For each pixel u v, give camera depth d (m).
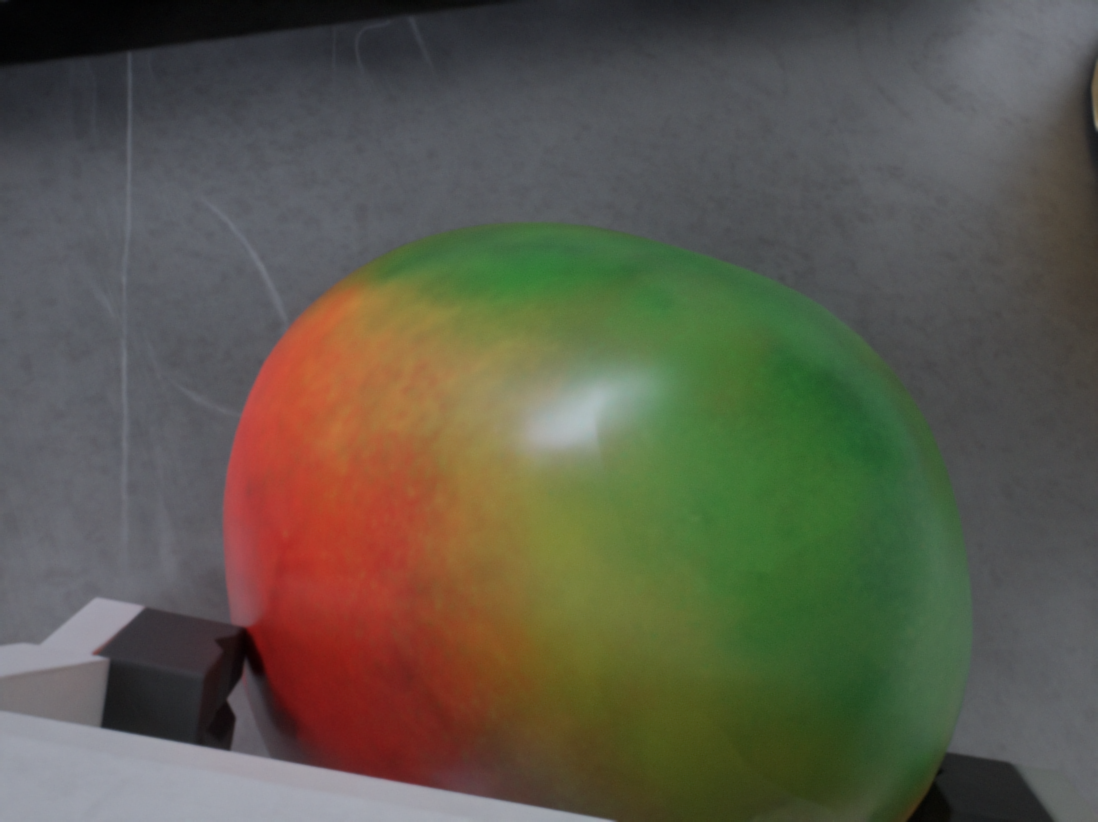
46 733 0.084
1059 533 0.214
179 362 0.195
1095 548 0.214
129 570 0.177
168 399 0.192
